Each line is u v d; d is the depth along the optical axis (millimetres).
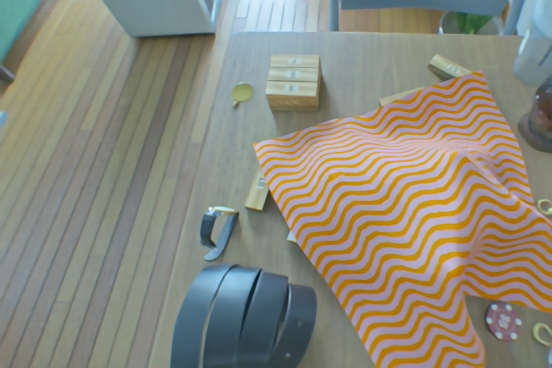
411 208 390
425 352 390
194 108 1441
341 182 429
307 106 542
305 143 514
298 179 466
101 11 1735
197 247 459
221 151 525
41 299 1112
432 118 537
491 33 1354
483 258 409
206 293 344
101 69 1557
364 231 410
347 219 417
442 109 543
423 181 397
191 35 1638
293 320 343
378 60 599
